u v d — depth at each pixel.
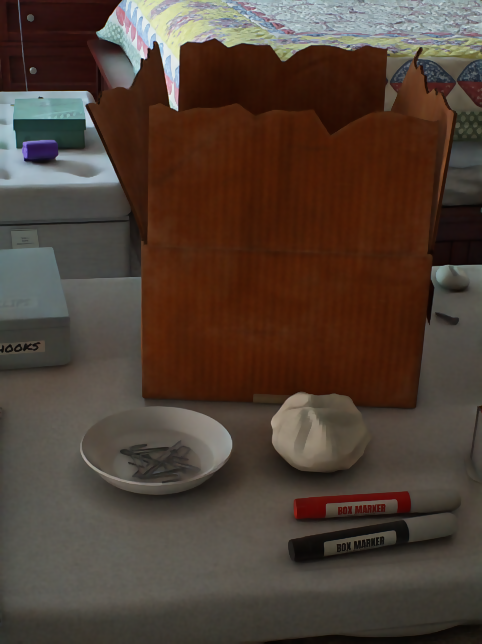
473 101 2.463
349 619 0.719
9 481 0.816
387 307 0.905
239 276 0.895
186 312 0.908
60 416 0.915
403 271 0.894
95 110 0.852
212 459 0.839
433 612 0.730
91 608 0.681
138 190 0.893
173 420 0.880
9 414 0.915
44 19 5.007
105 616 0.680
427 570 0.728
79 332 1.081
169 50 2.928
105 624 0.681
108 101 0.881
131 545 0.744
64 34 5.047
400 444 0.890
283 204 0.878
